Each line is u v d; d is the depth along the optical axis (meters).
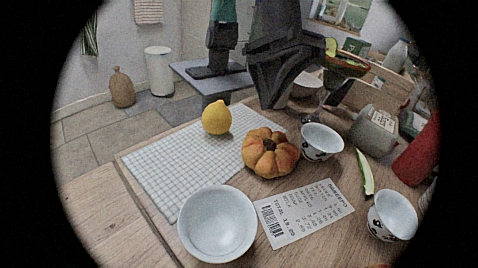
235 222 0.213
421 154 0.288
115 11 1.387
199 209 0.206
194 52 2.023
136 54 1.796
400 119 0.576
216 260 0.148
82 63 1.419
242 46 2.104
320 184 0.296
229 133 0.356
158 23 1.778
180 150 0.301
